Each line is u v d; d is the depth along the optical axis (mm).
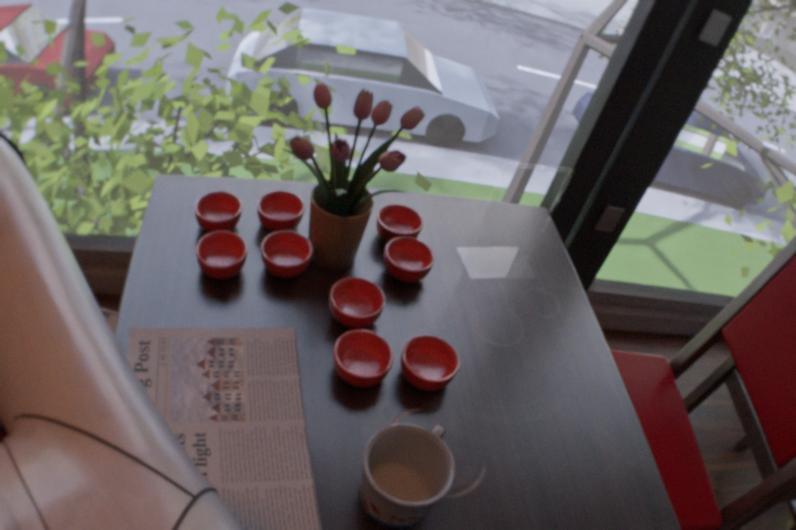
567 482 687
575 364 822
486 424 709
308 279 772
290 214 830
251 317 701
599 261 1828
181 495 89
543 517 646
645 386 1215
